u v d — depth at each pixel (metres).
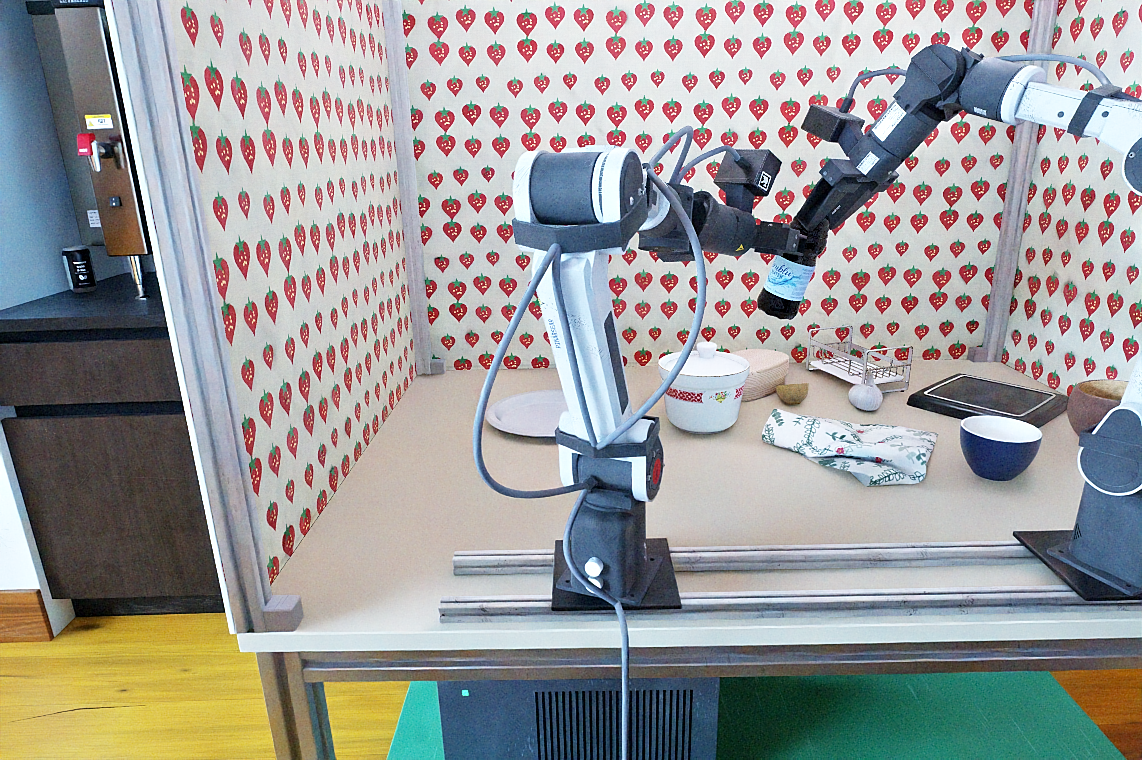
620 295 1.531
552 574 0.819
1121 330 1.189
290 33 0.902
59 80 1.888
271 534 0.819
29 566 1.863
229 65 0.741
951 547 0.817
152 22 0.557
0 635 1.904
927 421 1.228
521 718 1.092
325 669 0.755
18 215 1.847
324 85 1.022
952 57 0.772
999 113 0.754
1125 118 0.659
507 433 1.227
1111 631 0.718
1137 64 1.140
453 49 1.387
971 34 1.368
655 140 1.434
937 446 1.128
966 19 1.360
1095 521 0.740
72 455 1.797
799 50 1.381
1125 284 1.178
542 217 0.592
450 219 1.487
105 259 2.205
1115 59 1.186
